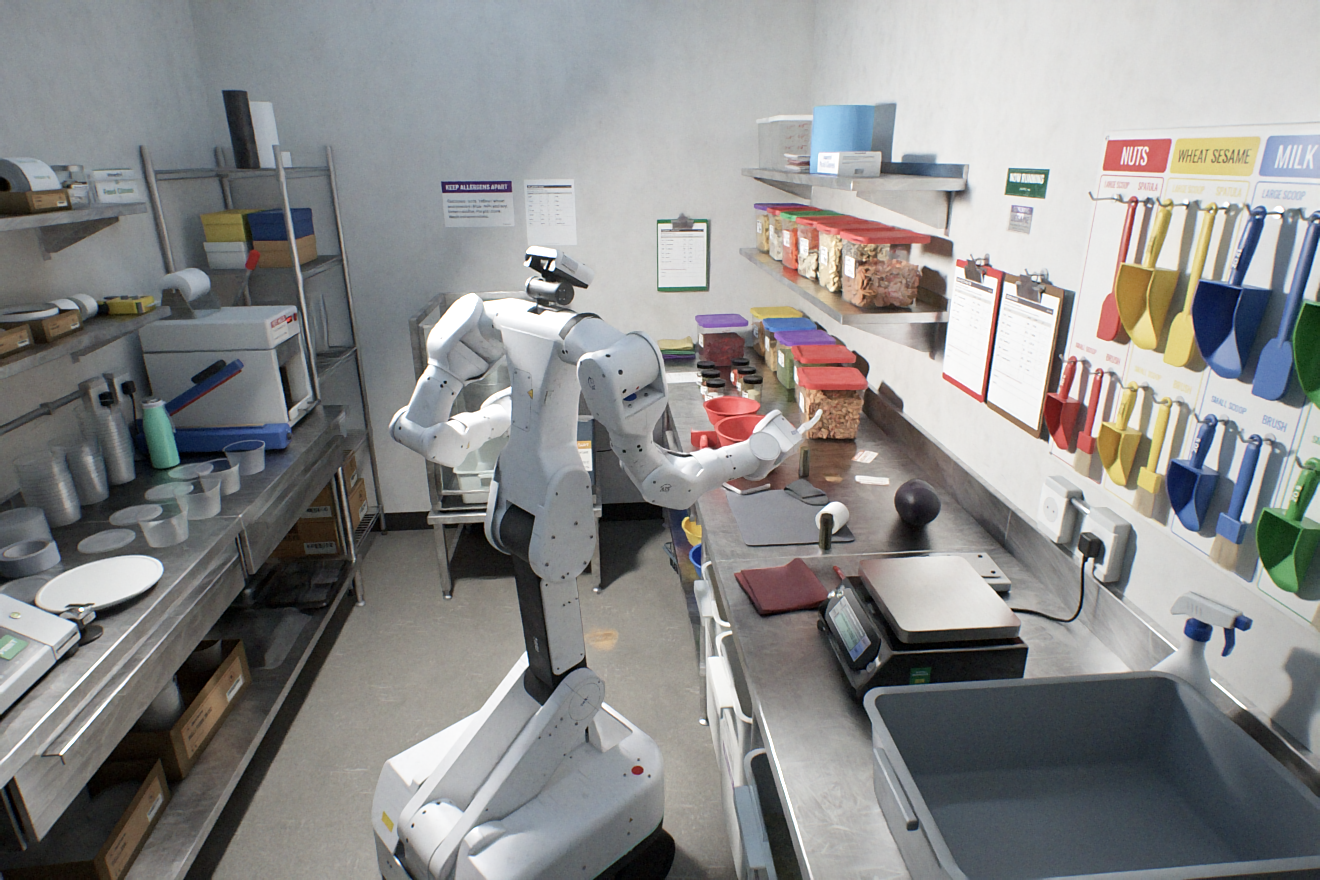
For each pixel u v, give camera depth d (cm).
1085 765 113.8
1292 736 106.3
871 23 255.8
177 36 289.7
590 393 143.5
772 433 176.3
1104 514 141.2
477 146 325.1
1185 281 121.6
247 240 290.5
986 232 185.3
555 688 178.0
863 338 274.2
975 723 110.3
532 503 161.3
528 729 173.9
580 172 332.2
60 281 222.0
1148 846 100.8
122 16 255.9
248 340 251.4
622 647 290.9
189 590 180.6
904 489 182.1
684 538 322.1
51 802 134.1
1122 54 135.8
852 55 275.4
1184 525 121.6
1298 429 102.8
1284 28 104.0
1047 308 157.0
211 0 298.9
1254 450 106.8
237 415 259.6
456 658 285.2
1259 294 104.1
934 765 111.7
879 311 206.7
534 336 153.0
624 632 300.0
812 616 152.0
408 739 245.9
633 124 327.4
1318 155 98.6
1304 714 104.6
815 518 191.7
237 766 206.2
